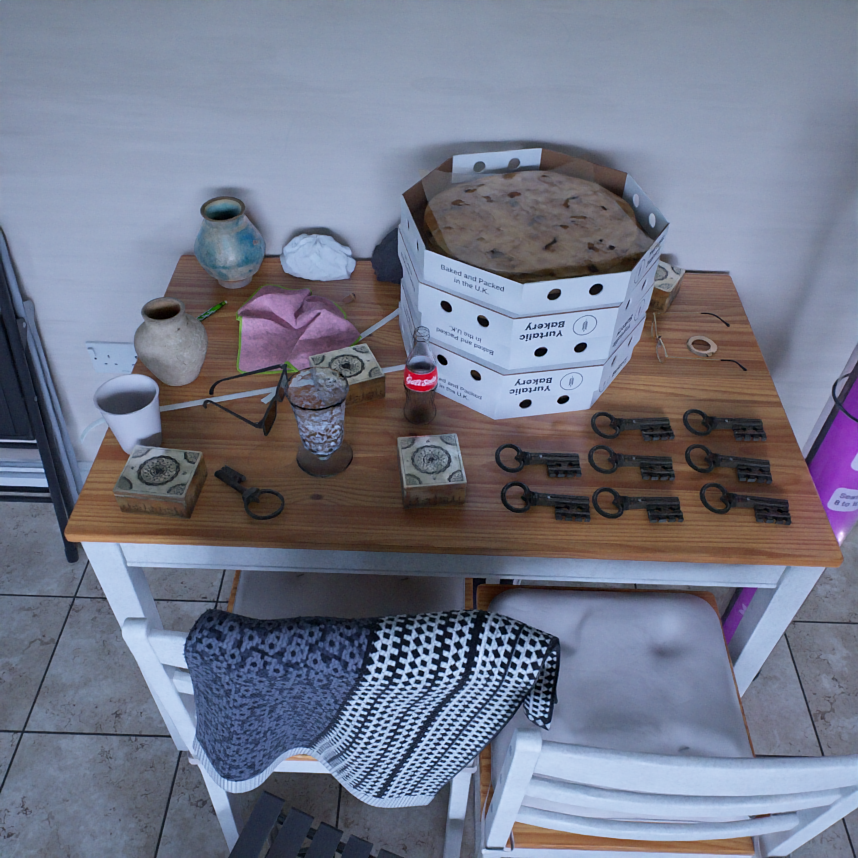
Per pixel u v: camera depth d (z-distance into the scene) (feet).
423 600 4.502
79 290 5.603
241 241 4.781
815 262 5.304
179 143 4.818
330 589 4.544
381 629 2.913
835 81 4.468
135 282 5.544
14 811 5.201
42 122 4.745
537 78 4.496
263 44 4.400
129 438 3.935
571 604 4.471
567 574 3.962
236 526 3.767
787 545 3.777
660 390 4.498
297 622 2.914
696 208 5.044
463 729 3.227
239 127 4.739
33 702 5.710
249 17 4.303
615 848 3.763
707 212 5.062
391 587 4.574
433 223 4.110
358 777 3.425
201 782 5.355
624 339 4.249
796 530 3.840
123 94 4.615
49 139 4.819
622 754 2.686
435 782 3.571
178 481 3.740
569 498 3.882
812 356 5.872
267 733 3.254
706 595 4.728
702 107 4.589
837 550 3.764
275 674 2.882
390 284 5.120
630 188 4.396
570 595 4.520
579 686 4.128
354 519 3.814
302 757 4.017
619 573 3.946
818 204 5.004
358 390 4.281
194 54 4.447
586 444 4.194
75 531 3.723
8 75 4.553
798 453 4.191
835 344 5.788
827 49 4.348
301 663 2.860
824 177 4.876
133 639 2.971
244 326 4.707
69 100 4.648
